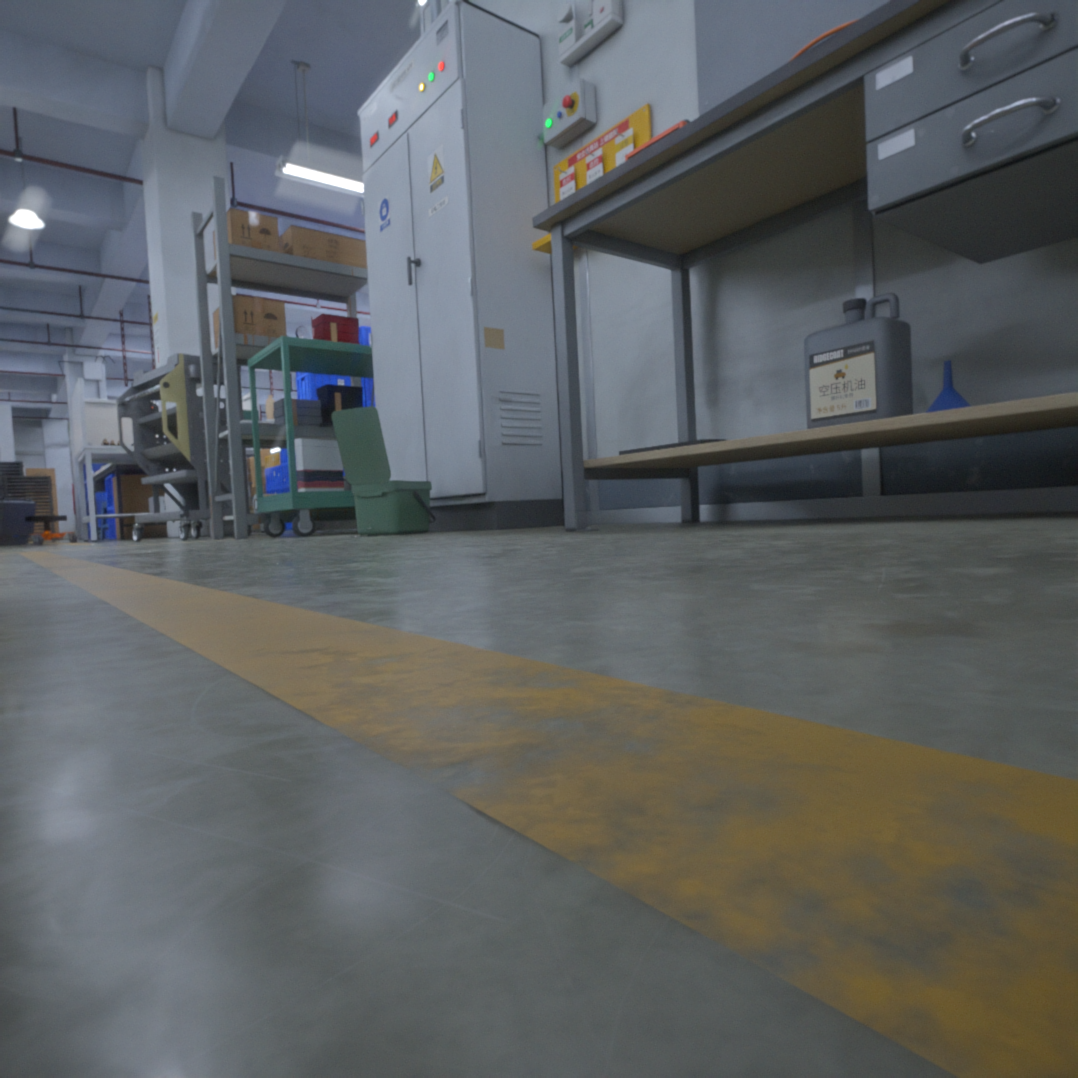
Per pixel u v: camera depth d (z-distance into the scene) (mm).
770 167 1513
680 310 2010
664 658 230
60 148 6566
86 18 4936
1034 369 1416
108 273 8529
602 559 708
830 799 115
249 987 76
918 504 1606
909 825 104
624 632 283
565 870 97
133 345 12874
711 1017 68
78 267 8815
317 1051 66
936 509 1576
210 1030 70
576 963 77
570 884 94
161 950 83
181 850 109
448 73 2396
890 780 121
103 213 7178
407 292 2720
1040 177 1031
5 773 150
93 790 137
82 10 4859
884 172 1112
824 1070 61
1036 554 524
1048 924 80
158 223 5512
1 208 6852
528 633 292
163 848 110
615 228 1798
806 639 250
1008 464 1462
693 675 205
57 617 440
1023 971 71
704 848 100
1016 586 357
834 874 92
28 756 161
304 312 10697
